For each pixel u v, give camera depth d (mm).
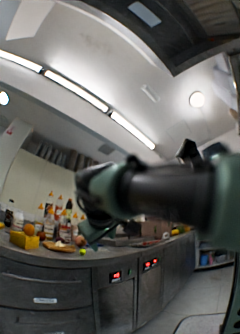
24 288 104
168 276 617
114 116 1638
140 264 515
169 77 1138
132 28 305
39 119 1641
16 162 1315
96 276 327
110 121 1615
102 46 798
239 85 485
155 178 92
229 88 619
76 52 817
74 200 1914
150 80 1215
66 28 469
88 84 1255
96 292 273
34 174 1522
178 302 474
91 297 241
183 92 1300
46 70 881
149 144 2178
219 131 1829
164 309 416
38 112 1509
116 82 1259
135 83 1270
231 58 289
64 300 167
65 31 505
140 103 1546
